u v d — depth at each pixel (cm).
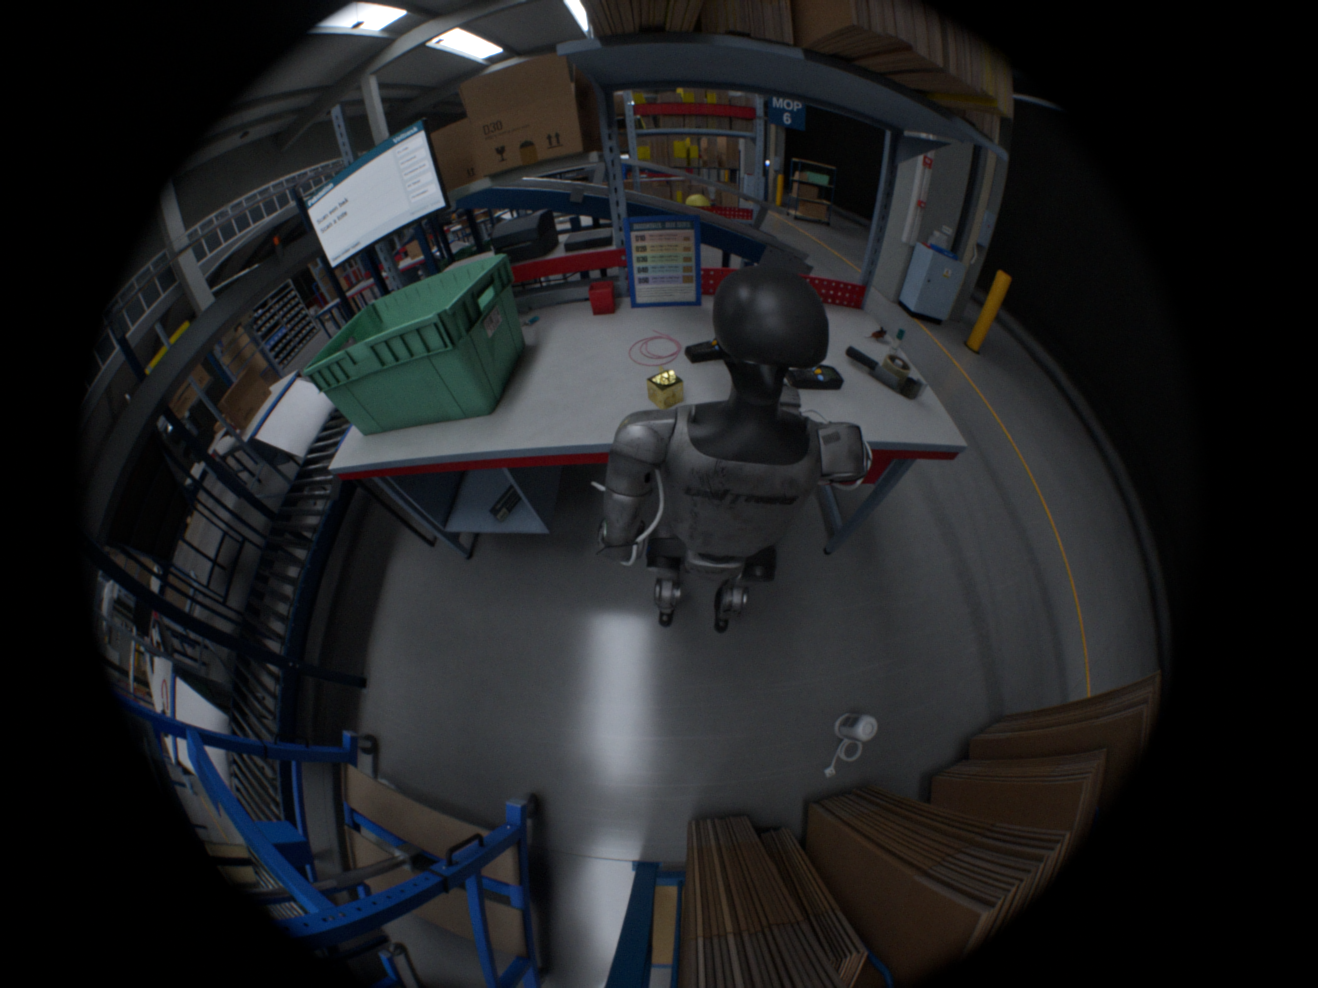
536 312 112.0
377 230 55.4
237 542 158.9
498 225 91.0
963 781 46.1
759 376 35.5
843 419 69.3
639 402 76.1
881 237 76.1
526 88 34.4
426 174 46.0
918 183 162.5
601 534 52.6
